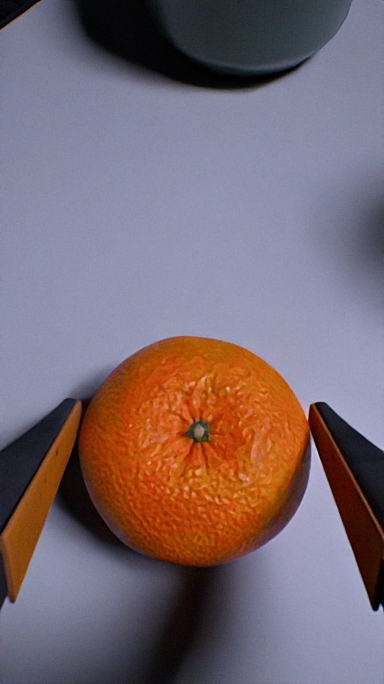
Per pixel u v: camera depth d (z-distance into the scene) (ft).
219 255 0.627
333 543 0.496
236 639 0.466
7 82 0.751
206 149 0.694
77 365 0.574
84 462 0.410
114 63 0.763
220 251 0.630
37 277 0.619
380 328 0.585
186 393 0.401
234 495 0.371
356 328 0.586
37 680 0.455
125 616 0.475
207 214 0.652
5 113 0.727
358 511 0.309
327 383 0.561
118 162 0.688
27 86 0.747
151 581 0.486
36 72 0.758
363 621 0.470
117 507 0.383
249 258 0.625
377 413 0.546
